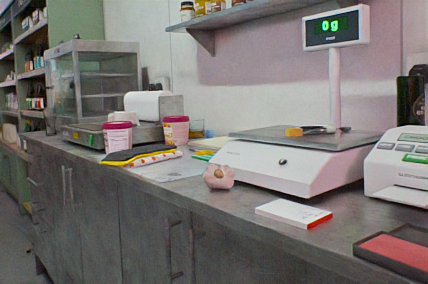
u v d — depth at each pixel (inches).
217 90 63.59
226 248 28.10
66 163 60.69
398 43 38.75
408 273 15.82
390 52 39.48
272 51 52.87
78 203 57.07
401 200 22.26
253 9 47.59
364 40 34.60
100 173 48.47
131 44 76.60
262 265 25.06
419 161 24.06
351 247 19.05
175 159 44.70
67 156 54.79
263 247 24.85
